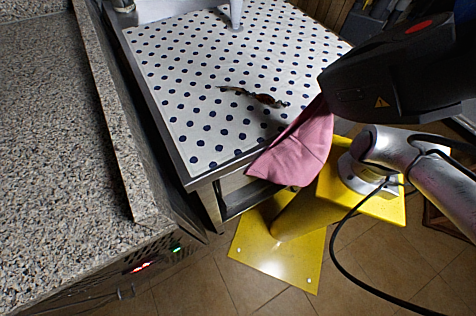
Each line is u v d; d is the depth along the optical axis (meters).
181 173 0.350
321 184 0.401
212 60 0.514
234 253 1.040
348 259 1.042
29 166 0.354
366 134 0.320
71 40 0.555
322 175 0.412
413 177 0.255
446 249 1.072
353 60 0.199
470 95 0.158
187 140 0.385
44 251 0.285
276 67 0.502
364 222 1.139
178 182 0.776
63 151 0.370
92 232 0.299
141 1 0.677
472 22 0.154
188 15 0.631
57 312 0.497
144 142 0.391
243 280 0.989
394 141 0.293
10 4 0.572
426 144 0.284
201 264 1.023
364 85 0.204
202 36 0.570
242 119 0.414
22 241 0.291
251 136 0.392
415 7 2.053
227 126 0.404
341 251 1.061
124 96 0.418
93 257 0.282
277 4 0.675
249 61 0.514
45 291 0.261
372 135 0.312
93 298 0.598
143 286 0.972
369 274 1.008
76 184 0.337
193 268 1.014
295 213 0.654
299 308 0.935
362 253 1.057
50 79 0.471
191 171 0.351
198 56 0.522
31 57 0.514
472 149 0.108
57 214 0.312
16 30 0.577
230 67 0.500
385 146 0.296
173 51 0.532
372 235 1.104
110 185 0.337
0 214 0.311
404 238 1.098
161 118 0.414
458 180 0.210
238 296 0.956
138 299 0.946
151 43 0.550
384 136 0.298
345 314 0.925
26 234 0.296
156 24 0.601
